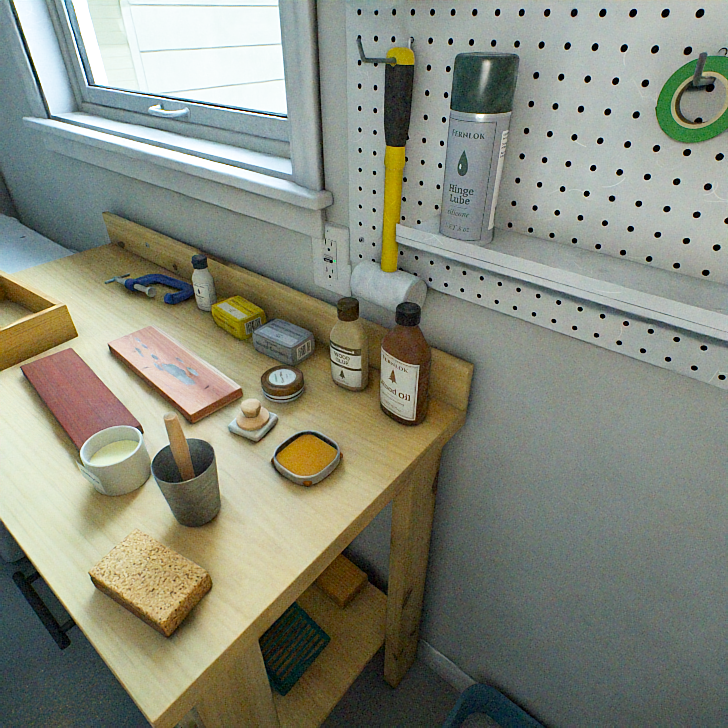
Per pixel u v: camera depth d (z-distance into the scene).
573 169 0.507
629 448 0.635
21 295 0.970
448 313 0.724
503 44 0.496
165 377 0.791
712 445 0.566
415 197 0.644
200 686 0.462
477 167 0.493
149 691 0.443
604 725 0.932
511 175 0.551
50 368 0.812
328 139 0.720
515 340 0.672
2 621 1.365
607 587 0.769
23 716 1.181
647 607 0.736
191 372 0.801
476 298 0.655
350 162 0.686
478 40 0.509
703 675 0.726
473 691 1.099
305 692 1.030
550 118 0.499
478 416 0.779
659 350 0.534
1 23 1.166
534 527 0.812
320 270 0.855
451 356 0.734
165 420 0.515
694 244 0.469
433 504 0.913
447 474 0.893
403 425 0.728
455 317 0.719
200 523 0.583
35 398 0.777
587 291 0.456
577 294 0.463
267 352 0.865
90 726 1.165
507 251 0.531
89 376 0.794
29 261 1.273
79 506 0.608
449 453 0.863
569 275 0.459
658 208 0.475
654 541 0.675
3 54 1.269
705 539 0.625
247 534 0.576
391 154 0.598
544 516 0.786
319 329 0.891
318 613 1.165
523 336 0.661
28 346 0.858
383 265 0.683
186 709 0.458
